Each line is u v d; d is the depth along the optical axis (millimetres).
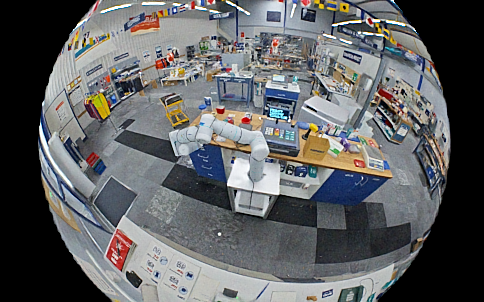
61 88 1475
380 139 2872
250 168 1104
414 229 847
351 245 1217
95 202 1485
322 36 9904
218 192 1929
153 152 2494
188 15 7039
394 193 1637
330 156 1243
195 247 1341
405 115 2212
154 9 4310
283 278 922
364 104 2206
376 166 1055
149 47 5428
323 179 1407
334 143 1311
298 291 474
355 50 2369
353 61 2549
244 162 1323
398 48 3339
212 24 10336
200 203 1789
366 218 1454
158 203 1729
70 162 1117
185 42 8053
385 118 3119
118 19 2738
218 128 847
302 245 1350
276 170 1252
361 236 1270
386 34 2395
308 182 1498
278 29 10620
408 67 3233
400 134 2428
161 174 2117
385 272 319
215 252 1316
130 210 1568
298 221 1592
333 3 2688
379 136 2975
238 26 11339
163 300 373
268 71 7127
